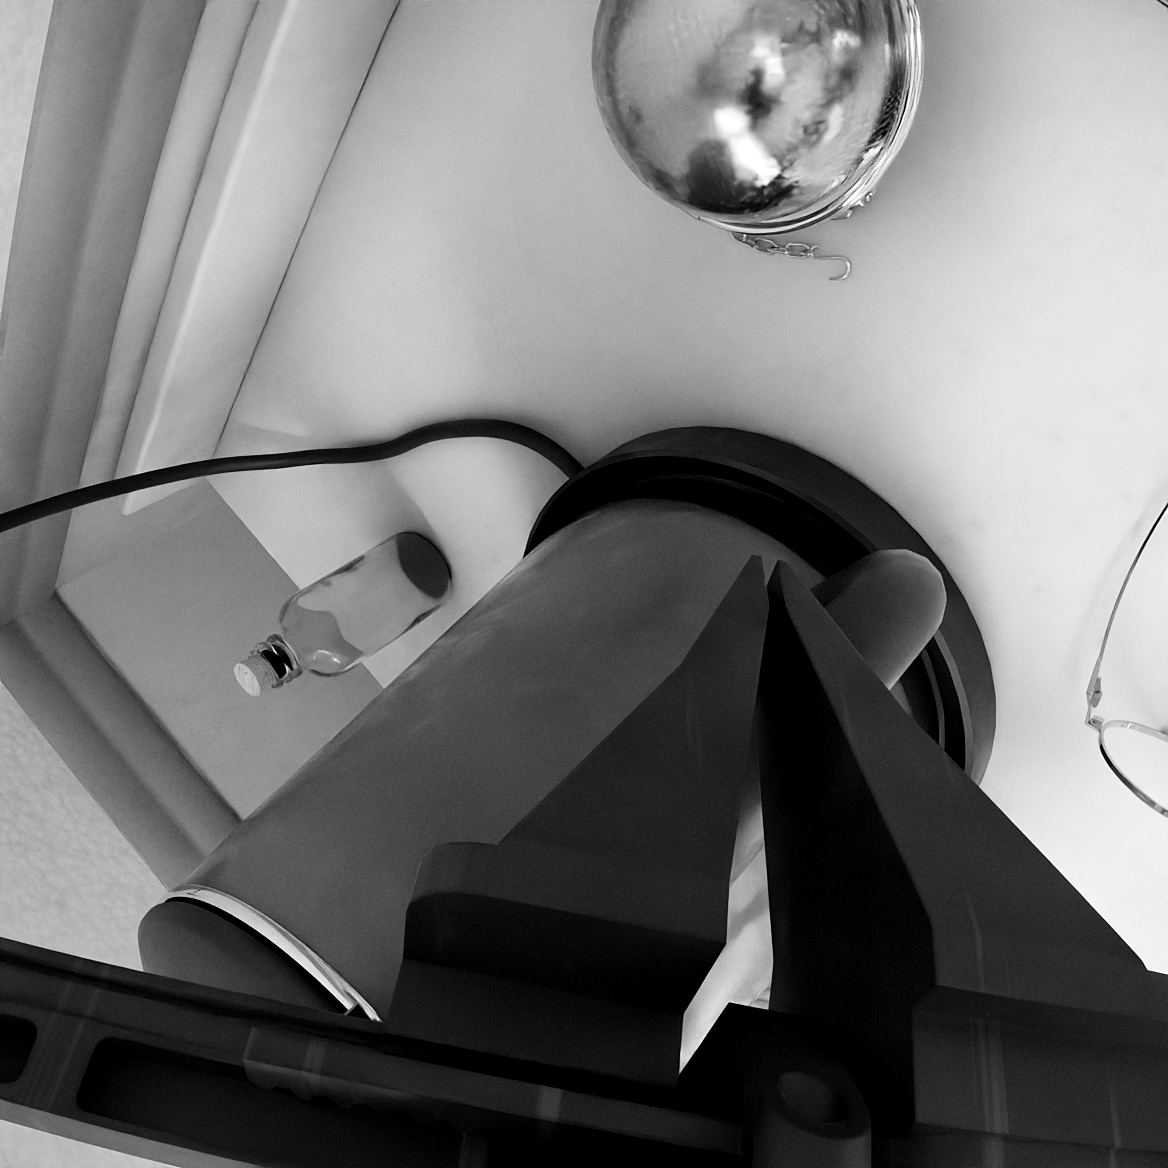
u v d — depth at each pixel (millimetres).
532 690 279
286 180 399
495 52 344
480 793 256
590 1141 102
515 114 351
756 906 279
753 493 347
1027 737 345
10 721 563
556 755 265
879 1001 111
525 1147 122
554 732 269
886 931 112
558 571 323
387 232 411
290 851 248
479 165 370
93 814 562
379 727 281
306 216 430
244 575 667
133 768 576
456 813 251
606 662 286
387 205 405
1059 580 314
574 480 381
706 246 332
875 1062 108
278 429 517
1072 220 266
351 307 444
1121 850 343
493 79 350
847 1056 117
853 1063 115
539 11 328
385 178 399
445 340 420
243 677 433
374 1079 99
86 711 578
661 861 102
